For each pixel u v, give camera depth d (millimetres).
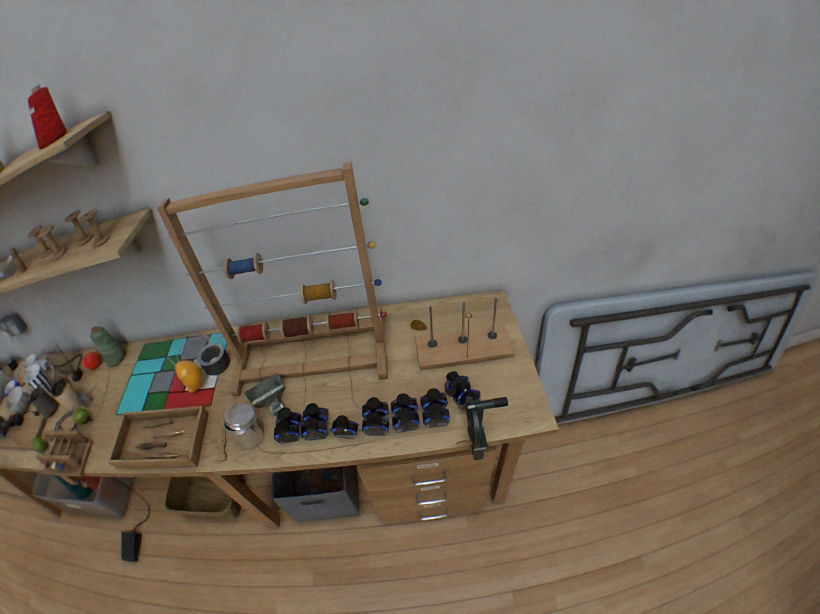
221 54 792
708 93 958
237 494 1385
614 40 856
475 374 1208
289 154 1017
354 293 1402
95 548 1548
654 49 868
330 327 1215
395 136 1023
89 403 1185
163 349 1367
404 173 1106
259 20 752
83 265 883
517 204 1219
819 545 1212
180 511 1595
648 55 883
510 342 1257
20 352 1358
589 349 1641
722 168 1160
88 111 792
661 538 1505
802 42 738
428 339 1289
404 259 1325
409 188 1142
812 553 1201
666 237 1372
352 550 1618
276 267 1279
